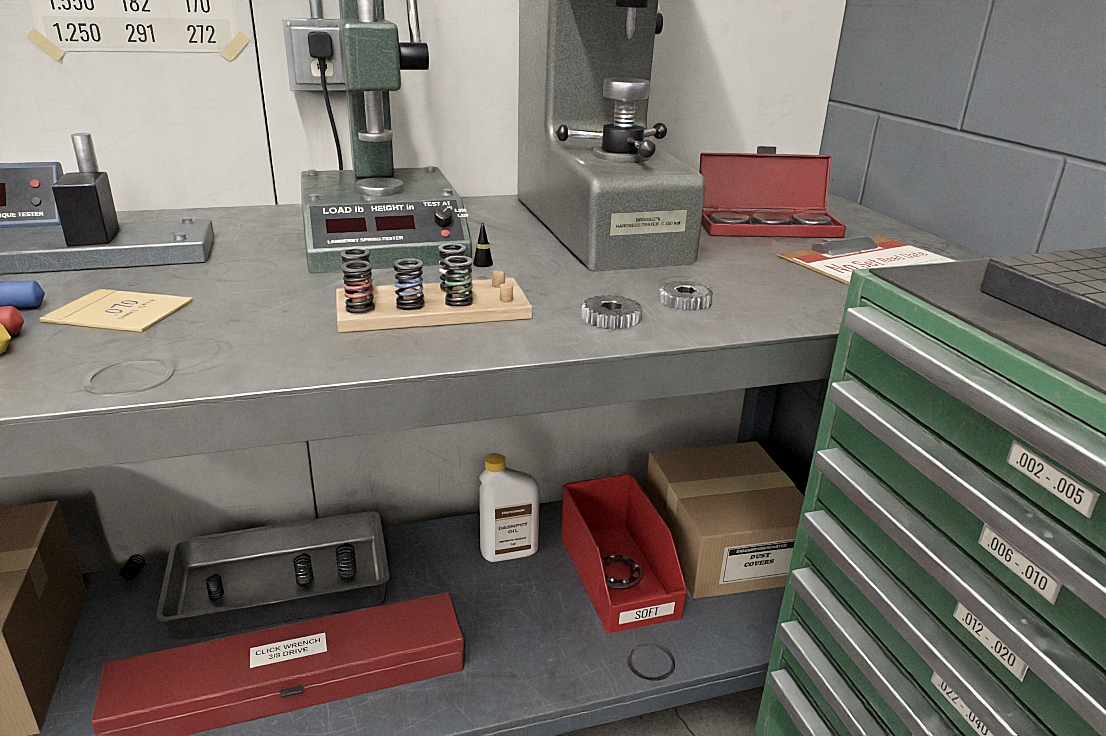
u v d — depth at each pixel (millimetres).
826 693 894
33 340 819
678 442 1843
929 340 720
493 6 1312
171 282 983
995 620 645
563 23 1119
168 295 944
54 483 1454
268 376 762
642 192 1037
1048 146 1113
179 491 1533
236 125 1279
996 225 1212
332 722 1156
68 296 931
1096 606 556
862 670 825
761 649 1309
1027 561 638
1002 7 1162
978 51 1211
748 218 1259
